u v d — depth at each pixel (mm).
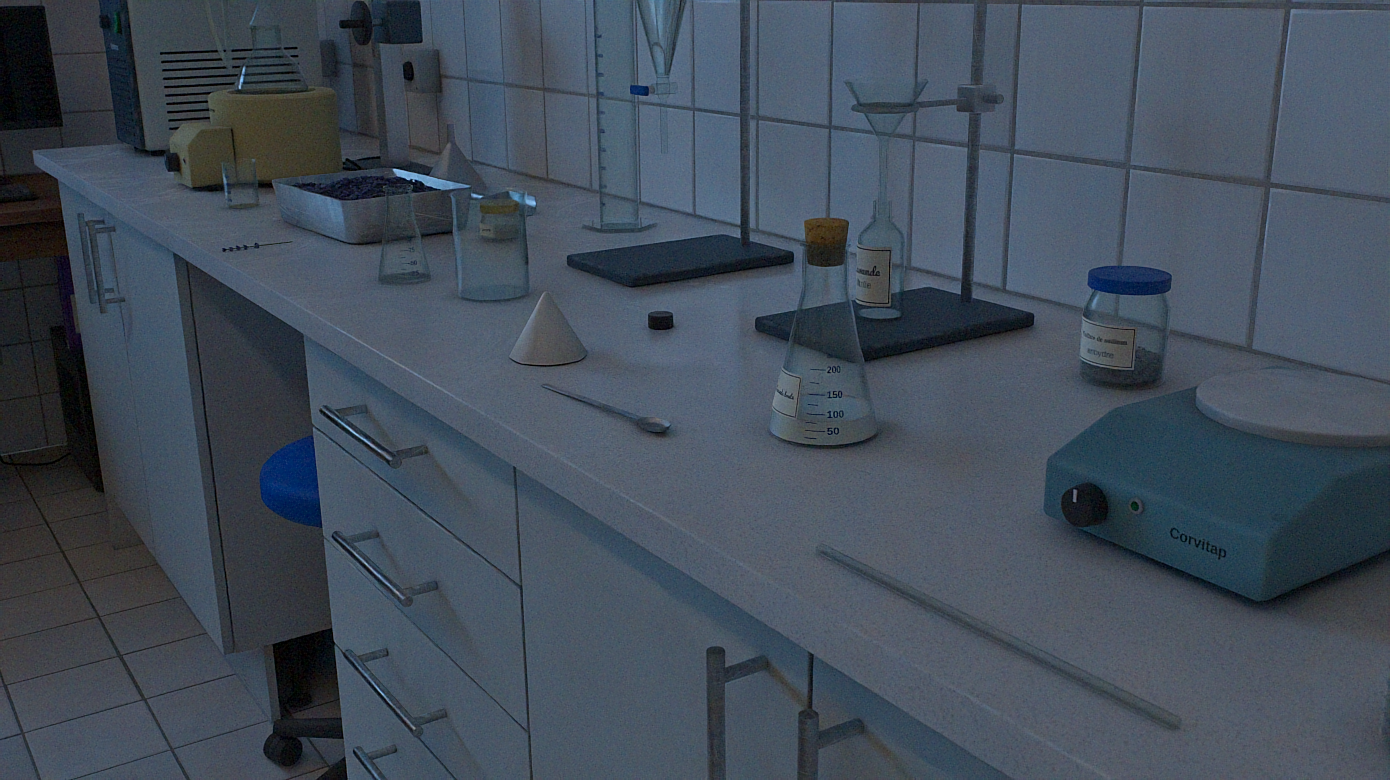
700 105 1885
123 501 2854
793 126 1720
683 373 1181
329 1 3026
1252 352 1224
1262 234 1196
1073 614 731
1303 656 684
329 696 2441
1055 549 814
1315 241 1153
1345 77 1107
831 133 1660
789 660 847
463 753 1374
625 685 1043
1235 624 718
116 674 2528
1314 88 1131
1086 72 1323
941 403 1090
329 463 1585
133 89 2624
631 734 1049
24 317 3659
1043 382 1142
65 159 2654
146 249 2227
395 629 1487
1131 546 792
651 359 1225
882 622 725
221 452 2186
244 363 2172
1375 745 605
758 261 1593
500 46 2364
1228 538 735
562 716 1152
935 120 1507
